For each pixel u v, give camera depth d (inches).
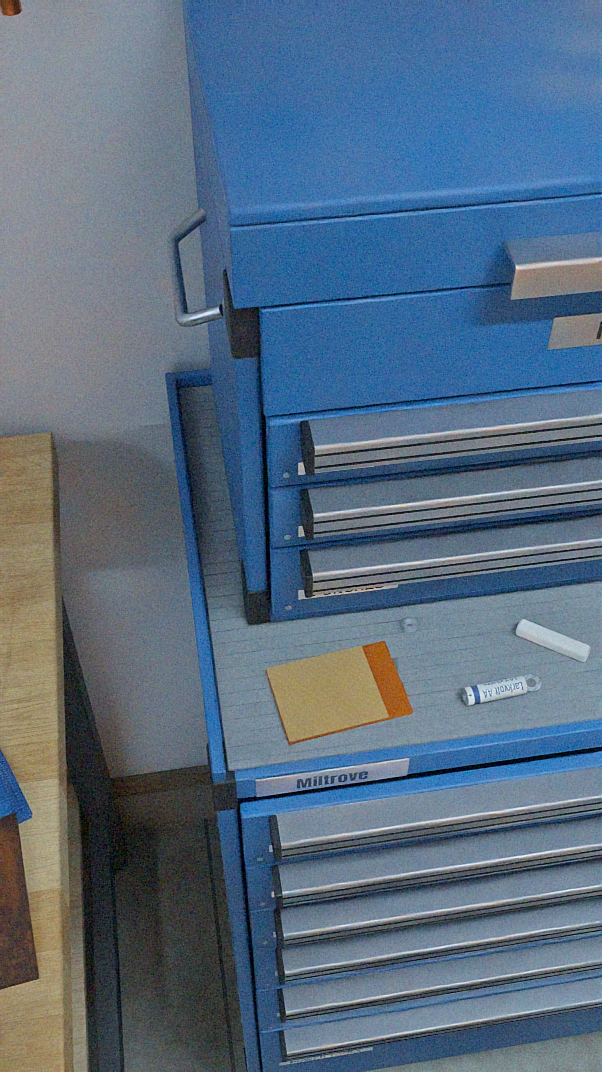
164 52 35.05
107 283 41.15
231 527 39.11
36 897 32.52
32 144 36.64
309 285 25.99
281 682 34.80
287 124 26.47
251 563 34.03
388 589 35.19
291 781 33.43
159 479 49.25
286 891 35.88
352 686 34.71
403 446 28.90
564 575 36.12
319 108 26.95
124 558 52.85
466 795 34.19
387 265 25.91
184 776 68.10
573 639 35.54
